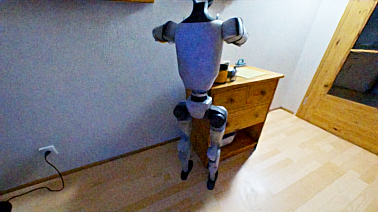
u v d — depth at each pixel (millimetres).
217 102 868
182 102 803
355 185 1049
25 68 768
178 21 971
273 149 1386
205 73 588
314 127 1690
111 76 963
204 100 704
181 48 567
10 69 746
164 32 643
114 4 793
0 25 663
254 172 1162
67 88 892
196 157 1314
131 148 1330
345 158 1272
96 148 1179
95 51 860
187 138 962
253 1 1128
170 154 1352
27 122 891
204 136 1065
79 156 1150
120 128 1182
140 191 1038
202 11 502
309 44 1605
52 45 769
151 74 1071
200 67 581
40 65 788
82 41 813
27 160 999
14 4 650
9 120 848
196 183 1086
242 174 1148
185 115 796
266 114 1177
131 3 821
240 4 1096
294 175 1131
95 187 1072
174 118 1371
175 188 1054
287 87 1937
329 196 983
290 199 970
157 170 1196
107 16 805
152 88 1128
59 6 711
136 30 895
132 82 1041
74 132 1041
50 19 719
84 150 1143
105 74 942
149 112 1223
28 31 708
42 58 777
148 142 1381
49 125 950
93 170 1207
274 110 2074
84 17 768
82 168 1204
